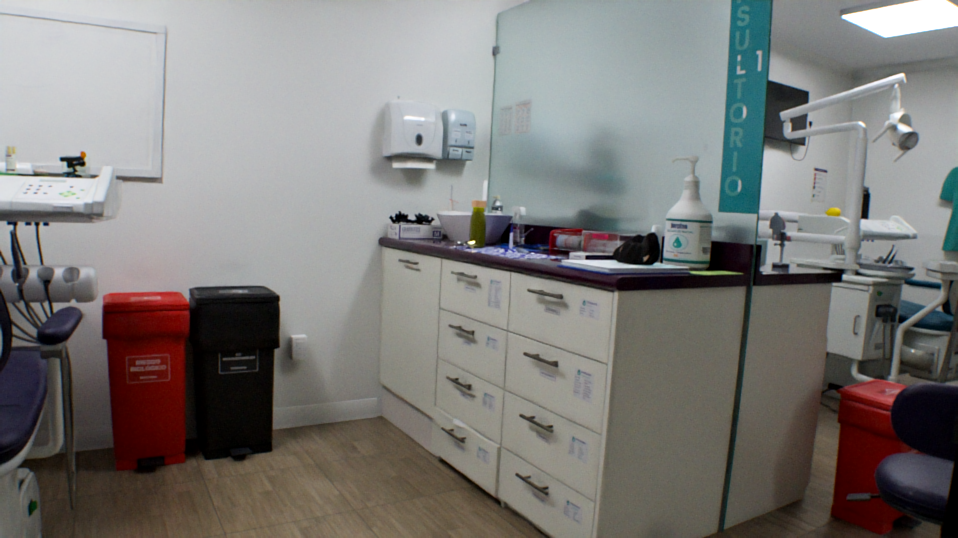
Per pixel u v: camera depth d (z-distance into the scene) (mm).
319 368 3052
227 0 2630
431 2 3126
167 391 2420
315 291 2999
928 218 4749
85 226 2455
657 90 2388
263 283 2866
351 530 2068
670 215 2112
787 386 2267
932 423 1358
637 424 1862
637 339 1818
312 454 2689
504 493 2247
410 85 3124
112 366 2305
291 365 2978
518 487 2173
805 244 5078
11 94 2253
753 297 2088
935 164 4692
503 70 3281
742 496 2205
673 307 1882
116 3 2410
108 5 2396
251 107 2743
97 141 2431
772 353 2188
